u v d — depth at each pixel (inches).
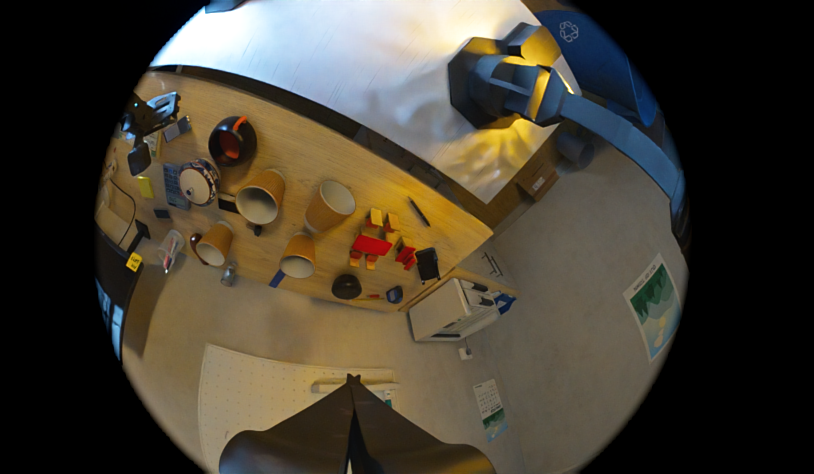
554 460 17.28
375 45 9.53
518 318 51.19
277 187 14.80
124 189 9.66
